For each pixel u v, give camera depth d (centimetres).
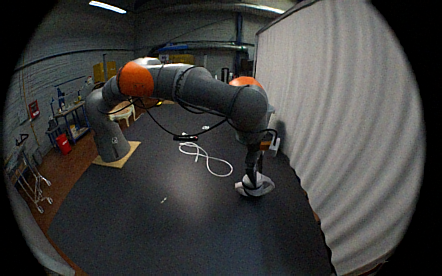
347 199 27.1
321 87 43.6
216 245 36.1
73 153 172.6
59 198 84.8
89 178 53.4
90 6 116.4
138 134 98.7
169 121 121.0
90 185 49.6
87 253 20.6
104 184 52.6
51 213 59.4
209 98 32.4
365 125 21.9
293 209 46.7
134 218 41.2
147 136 96.3
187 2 332.2
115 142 66.2
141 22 417.0
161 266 27.3
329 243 27.1
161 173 64.6
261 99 29.9
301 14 38.2
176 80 33.7
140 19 405.0
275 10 325.8
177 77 33.5
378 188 14.5
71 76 206.8
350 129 29.0
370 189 17.8
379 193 13.4
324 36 30.6
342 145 33.2
